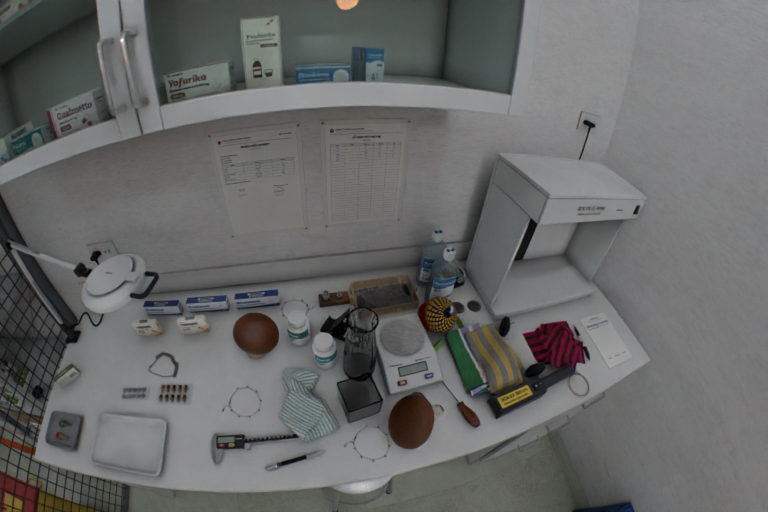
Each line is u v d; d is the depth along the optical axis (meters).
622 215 0.659
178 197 0.736
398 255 0.995
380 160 0.779
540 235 0.955
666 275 0.658
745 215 0.328
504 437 0.580
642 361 0.674
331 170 0.775
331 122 0.690
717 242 0.443
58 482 0.857
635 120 0.684
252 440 0.580
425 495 1.109
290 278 0.978
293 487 0.511
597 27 0.542
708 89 0.351
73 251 0.749
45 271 0.762
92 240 0.746
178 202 0.746
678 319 0.601
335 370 0.738
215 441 0.567
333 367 0.744
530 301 0.868
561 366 0.690
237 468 0.531
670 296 0.640
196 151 0.668
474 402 0.658
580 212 0.616
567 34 0.568
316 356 0.706
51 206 0.631
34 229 0.652
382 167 0.794
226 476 0.514
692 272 0.547
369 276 0.999
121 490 0.965
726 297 0.411
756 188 0.274
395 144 0.755
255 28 0.337
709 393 0.425
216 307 0.859
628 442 0.738
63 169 0.580
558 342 0.754
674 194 0.592
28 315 0.869
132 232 0.768
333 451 0.578
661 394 0.632
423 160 0.802
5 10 0.146
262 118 0.654
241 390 0.682
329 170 0.774
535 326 0.827
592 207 0.613
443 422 0.625
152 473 0.474
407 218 0.925
